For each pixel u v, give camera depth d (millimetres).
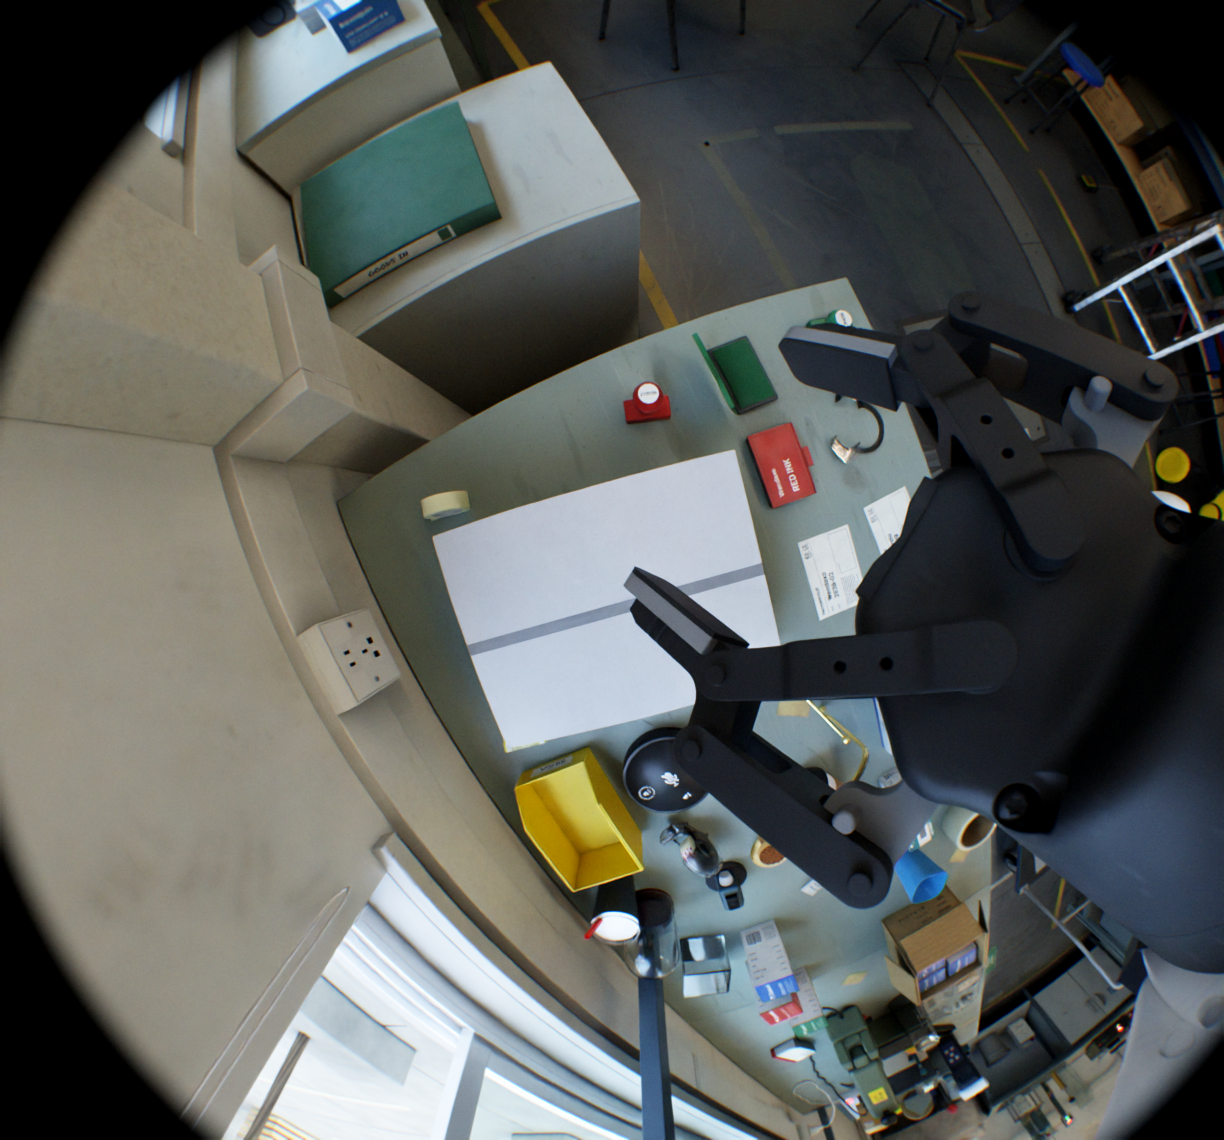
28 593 87
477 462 445
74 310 71
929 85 963
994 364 86
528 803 481
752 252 1125
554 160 441
